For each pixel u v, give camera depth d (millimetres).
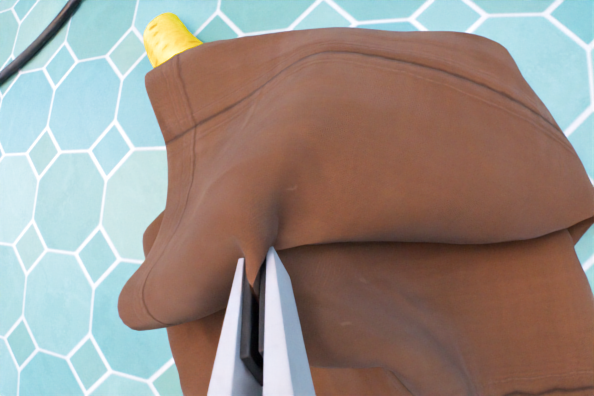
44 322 244
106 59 257
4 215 270
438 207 121
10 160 276
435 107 134
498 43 163
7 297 258
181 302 135
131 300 156
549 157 136
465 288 158
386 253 145
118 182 238
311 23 213
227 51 182
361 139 123
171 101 194
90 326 231
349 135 123
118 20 260
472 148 129
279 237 118
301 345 93
